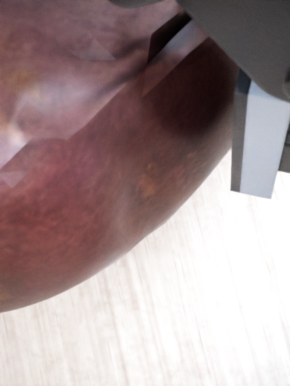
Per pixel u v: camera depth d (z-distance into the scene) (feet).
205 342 0.452
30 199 0.287
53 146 0.283
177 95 0.316
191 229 0.471
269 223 0.478
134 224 0.350
